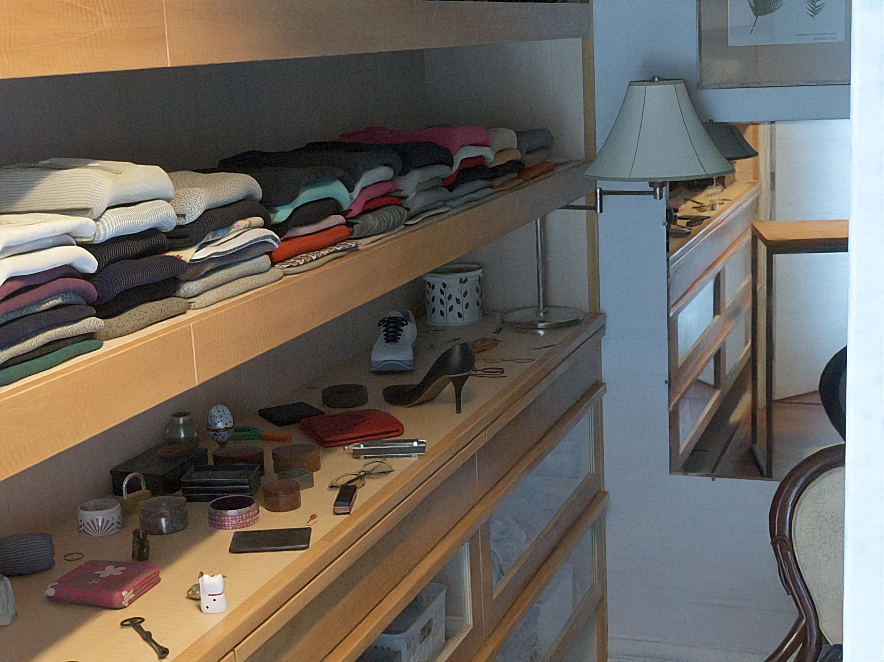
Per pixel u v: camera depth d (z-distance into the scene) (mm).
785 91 3335
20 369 1422
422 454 2439
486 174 2809
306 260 2024
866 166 281
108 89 2266
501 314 3619
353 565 2158
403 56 3459
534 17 2985
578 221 3545
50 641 1737
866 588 299
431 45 2411
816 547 2897
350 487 2217
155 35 1586
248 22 1791
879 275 284
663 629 3741
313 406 2796
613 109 3488
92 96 2225
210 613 1797
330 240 2115
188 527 2126
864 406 291
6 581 1818
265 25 1835
